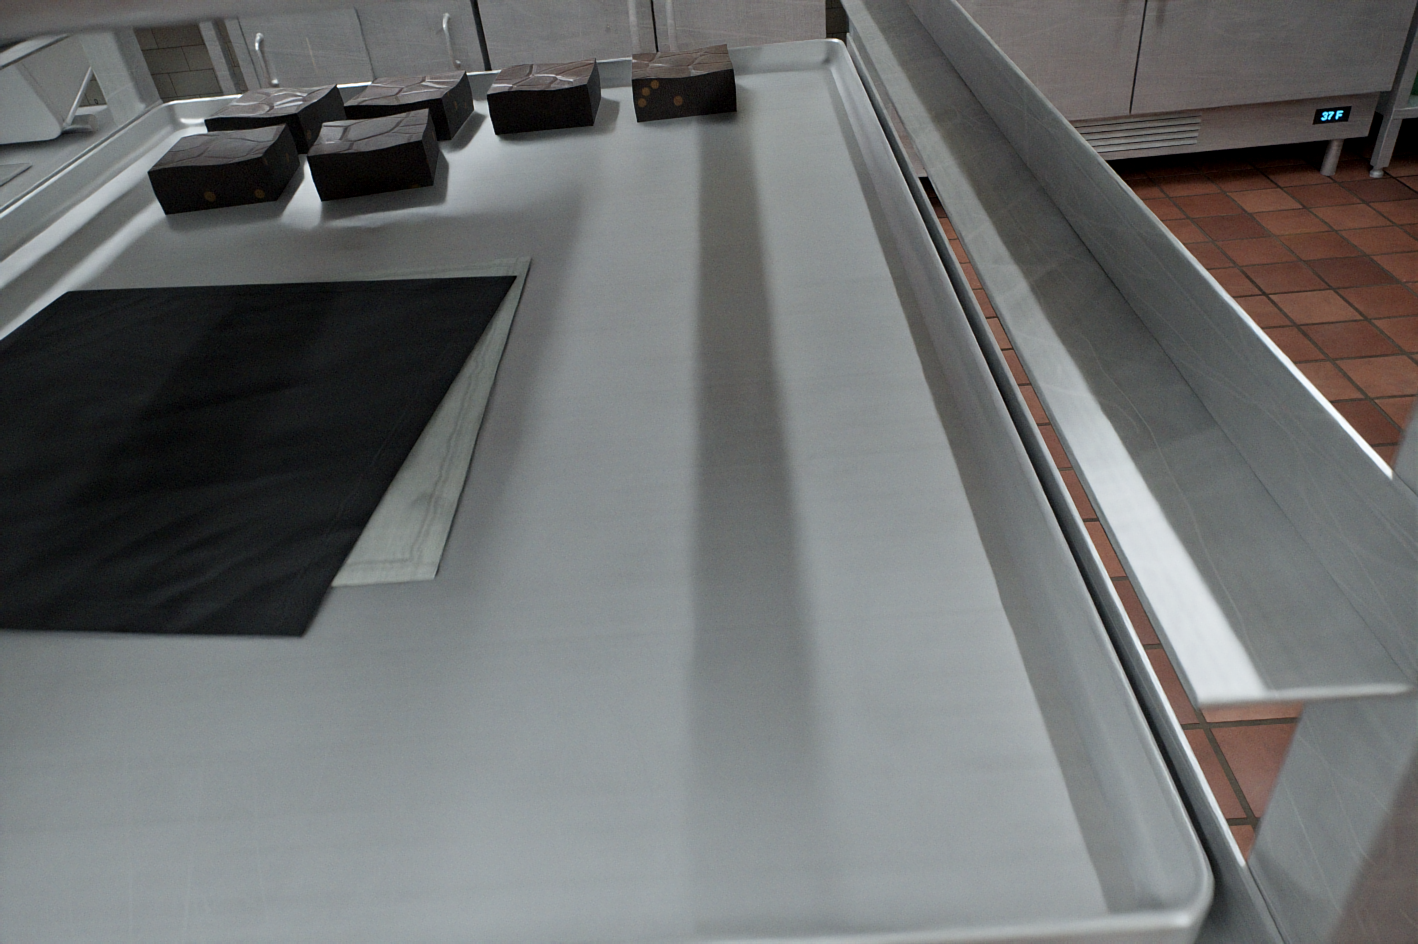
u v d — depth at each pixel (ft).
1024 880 0.654
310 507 1.045
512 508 1.024
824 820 0.702
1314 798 0.513
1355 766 0.474
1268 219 9.382
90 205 1.905
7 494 1.116
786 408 1.128
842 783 0.725
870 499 0.984
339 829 0.733
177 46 11.179
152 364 1.338
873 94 1.870
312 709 0.829
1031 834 0.680
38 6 0.291
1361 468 0.440
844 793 0.719
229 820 0.748
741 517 0.980
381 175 1.798
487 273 1.485
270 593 0.941
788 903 0.656
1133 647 0.736
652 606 0.891
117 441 1.187
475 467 1.089
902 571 0.898
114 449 1.173
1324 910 0.512
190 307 1.474
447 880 0.691
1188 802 0.658
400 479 1.077
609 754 0.765
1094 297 0.708
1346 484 0.452
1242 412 0.543
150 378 1.307
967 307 1.206
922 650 0.821
